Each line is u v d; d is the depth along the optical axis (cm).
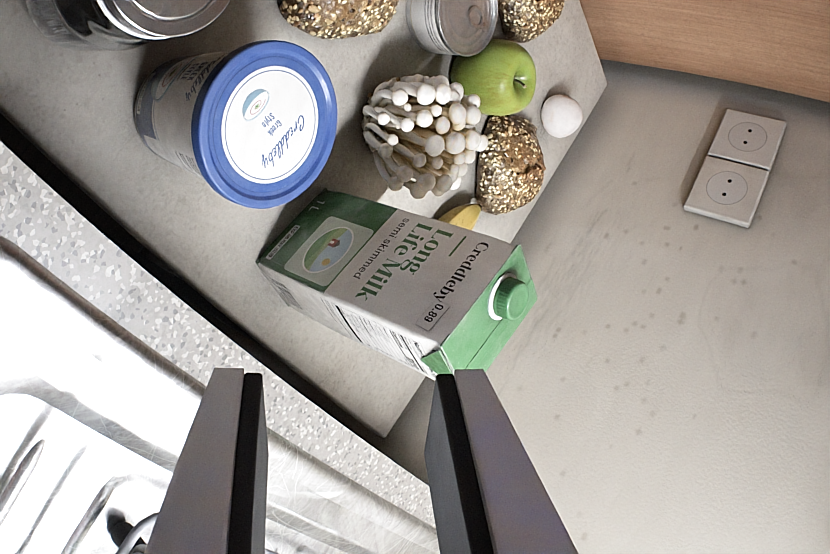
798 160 70.1
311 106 38.2
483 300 42.4
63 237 23.5
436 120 52.0
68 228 23.5
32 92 35.0
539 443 66.6
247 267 51.9
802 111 73.3
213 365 30.9
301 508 38.2
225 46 44.4
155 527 5.2
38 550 25.9
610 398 65.9
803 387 57.0
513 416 69.5
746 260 66.9
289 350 57.8
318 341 60.2
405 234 48.0
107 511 28.6
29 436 24.6
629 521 58.1
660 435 61.4
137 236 44.0
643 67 89.0
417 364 45.6
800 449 54.0
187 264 47.6
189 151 35.5
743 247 67.9
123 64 39.1
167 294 27.9
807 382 57.0
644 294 70.5
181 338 29.1
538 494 6.0
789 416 56.2
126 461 28.8
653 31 79.1
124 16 25.7
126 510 29.4
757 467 55.2
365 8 48.1
